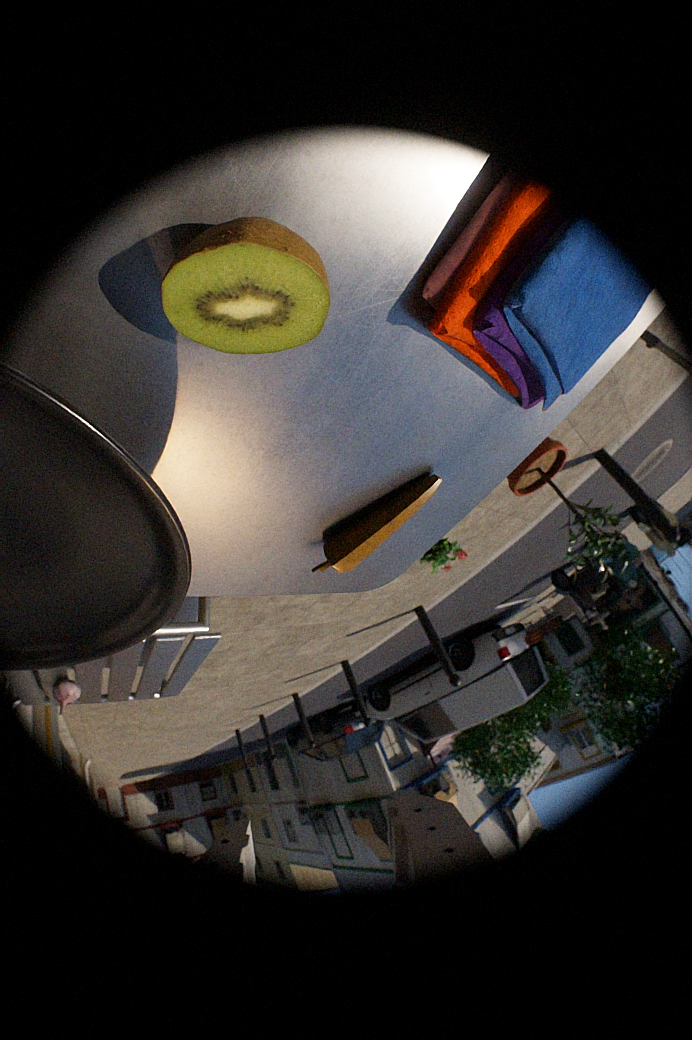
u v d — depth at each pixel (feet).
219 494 0.708
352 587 1.356
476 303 0.496
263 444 0.651
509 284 0.466
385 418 0.714
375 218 0.396
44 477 0.392
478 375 0.707
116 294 0.355
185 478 0.640
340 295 0.476
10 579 0.509
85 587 0.577
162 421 0.528
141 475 0.345
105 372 0.426
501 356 0.591
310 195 0.348
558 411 0.931
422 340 0.590
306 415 0.635
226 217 0.338
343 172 0.334
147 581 0.579
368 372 0.608
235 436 0.612
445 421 0.789
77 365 0.399
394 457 0.826
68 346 0.374
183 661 1.965
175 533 0.438
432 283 0.480
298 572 1.097
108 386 0.444
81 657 0.621
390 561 1.294
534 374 0.664
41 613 0.574
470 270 0.445
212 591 0.999
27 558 0.503
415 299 0.519
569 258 0.416
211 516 0.750
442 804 0.227
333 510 0.903
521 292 0.435
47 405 0.247
